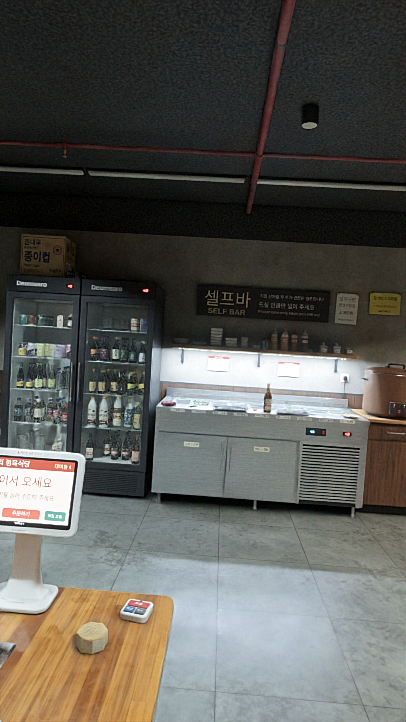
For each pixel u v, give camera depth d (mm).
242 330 4635
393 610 2588
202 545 3258
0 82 2603
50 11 1999
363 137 2996
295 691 1935
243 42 2124
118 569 2850
